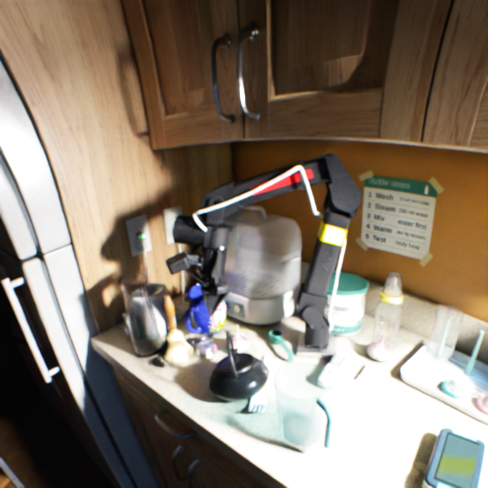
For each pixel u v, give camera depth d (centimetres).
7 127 57.8
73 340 92.1
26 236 68.3
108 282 91.0
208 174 98.3
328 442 57.0
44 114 59.4
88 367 100.2
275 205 102.9
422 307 88.0
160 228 95.8
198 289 90.2
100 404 109.5
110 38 62.3
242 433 65.6
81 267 82.1
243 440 64.3
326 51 42.5
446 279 81.1
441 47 34.9
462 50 34.0
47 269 77.1
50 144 62.1
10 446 181.2
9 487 129.1
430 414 68.9
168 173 87.9
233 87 54.9
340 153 79.5
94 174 72.1
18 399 206.3
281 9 43.8
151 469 140.2
